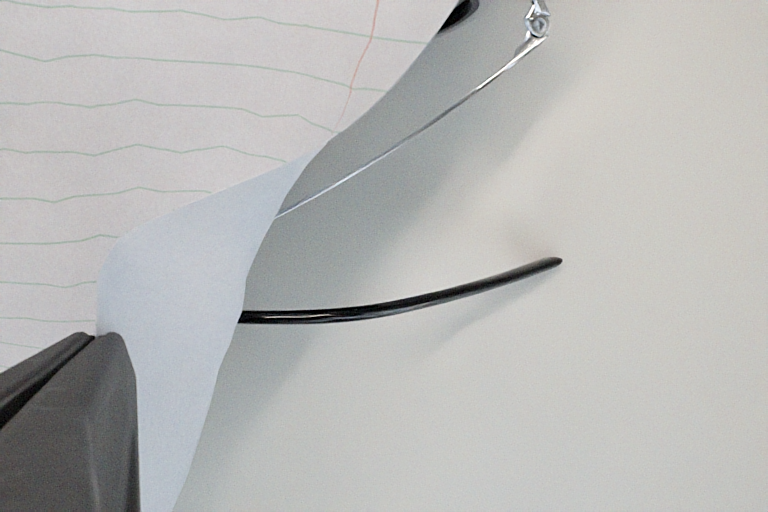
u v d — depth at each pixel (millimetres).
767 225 209
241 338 218
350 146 212
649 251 211
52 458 96
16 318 180
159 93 166
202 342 172
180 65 164
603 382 215
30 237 171
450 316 215
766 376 213
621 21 206
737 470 215
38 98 163
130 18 161
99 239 173
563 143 210
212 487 222
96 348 137
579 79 208
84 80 164
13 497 87
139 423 166
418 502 220
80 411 111
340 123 149
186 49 163
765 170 208
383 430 219
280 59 161
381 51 147
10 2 159
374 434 219
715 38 205
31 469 94
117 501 135
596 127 209
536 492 218
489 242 213
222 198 143
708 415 214
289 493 221
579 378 215
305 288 216
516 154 210
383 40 148
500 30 208
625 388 215
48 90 163
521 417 217
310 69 158
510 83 209
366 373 217
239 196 144
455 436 218
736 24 205
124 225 174
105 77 164
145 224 145
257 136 168
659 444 215
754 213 209
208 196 141
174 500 181
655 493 217
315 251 215
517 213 212
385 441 219
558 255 212
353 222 214
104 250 174
